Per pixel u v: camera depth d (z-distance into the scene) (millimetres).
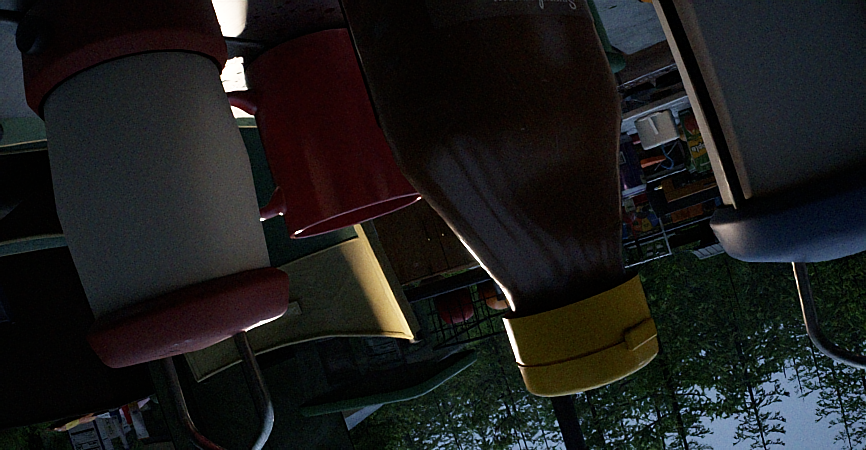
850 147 181
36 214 1924
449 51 145
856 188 175
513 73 148
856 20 181
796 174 192
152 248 200
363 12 155
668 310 21519
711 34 206
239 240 220
